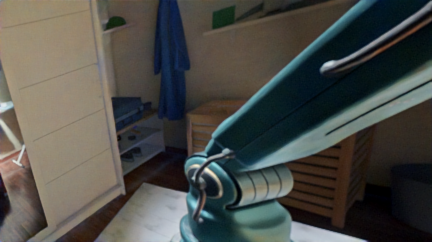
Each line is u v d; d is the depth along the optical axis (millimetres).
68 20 1368
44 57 1325
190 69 1848
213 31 1521
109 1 2109
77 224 1654
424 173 1204
